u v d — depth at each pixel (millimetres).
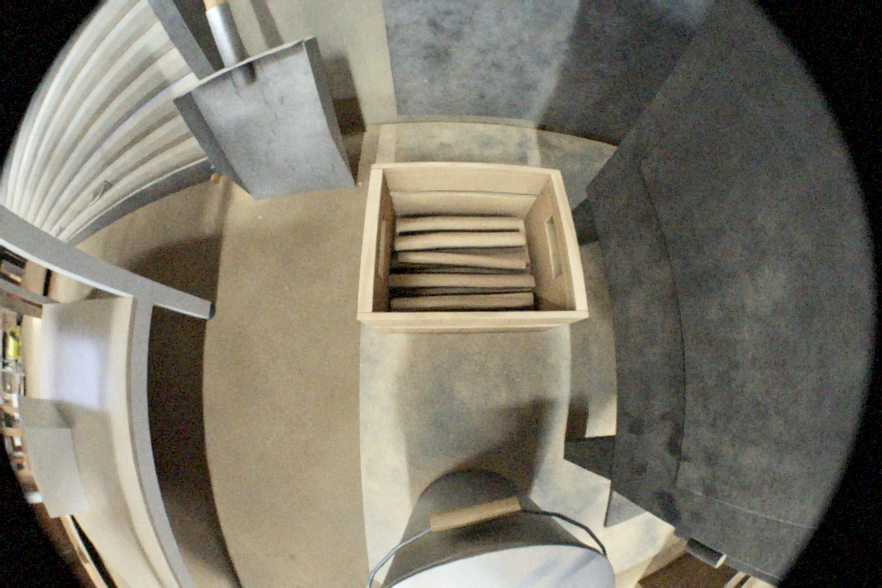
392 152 562
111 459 193
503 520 214
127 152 341
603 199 299
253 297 496
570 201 530
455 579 145
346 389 456
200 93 264
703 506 100
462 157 556
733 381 109
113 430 208
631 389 249
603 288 485
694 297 160
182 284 508
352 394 454
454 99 490
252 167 458
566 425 428
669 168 168
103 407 216
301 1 228
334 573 361
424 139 571
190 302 410
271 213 540
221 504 389
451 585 142
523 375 452
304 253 515
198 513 375
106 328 249
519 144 567
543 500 396
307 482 414
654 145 182
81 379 224
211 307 477
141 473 208
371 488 409
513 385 448
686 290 170
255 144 407
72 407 204
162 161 440
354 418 444
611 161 265
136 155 367
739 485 71
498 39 328
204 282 507
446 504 286
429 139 570
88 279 165
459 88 459
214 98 286
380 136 576
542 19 265
